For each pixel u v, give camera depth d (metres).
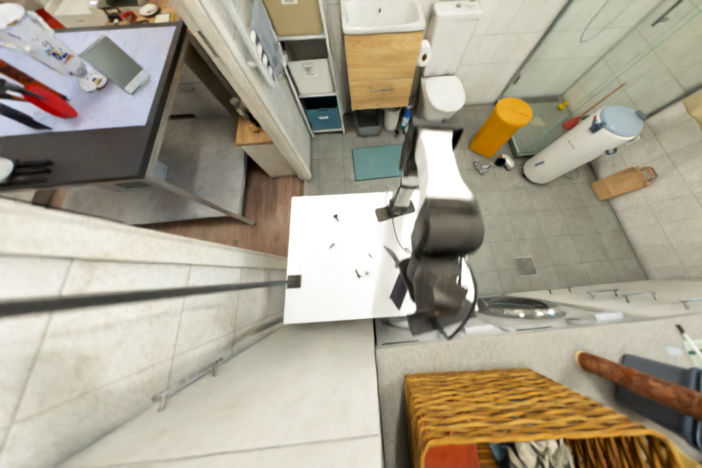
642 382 0.391
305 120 1.639
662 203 1.355
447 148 0.243
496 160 1.708
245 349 0.669
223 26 0.685
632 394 0.468
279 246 1.522
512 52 1.512
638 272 1.468
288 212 1.609
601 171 1.683
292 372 0.468
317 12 0.996
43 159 0.760
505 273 1.463
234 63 0.756
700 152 1.186
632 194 1.502
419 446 0.299
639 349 0.525
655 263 1.412
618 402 0.489
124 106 0.868
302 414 0.318
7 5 0.695
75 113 0.845
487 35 1.384
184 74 1.433
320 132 1.858
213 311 0.549
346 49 1.107
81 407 0.292
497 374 0.481
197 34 0.667
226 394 0.399
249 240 1.536
